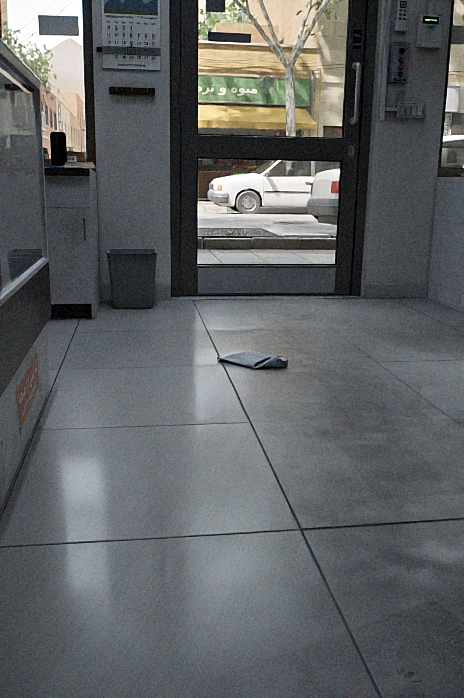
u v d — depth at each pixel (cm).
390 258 388.1
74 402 200.9
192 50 350.5
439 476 153.8
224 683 89.0
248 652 95.0
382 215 380.8
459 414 196.4
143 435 176.0
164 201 361.1
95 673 90.3
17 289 148.1
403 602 107.2
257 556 119.8
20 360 150.1
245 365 241.8
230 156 367.5
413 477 153.1
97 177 352.8
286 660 93.5
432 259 388.5
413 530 129.8
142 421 186.2
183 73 352.8
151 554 119.9
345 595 109.0
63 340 277.7
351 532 128.9
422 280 394.5
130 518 132.7
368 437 177.0
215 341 280.6
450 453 167.1
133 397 206.5
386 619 102.6
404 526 131.3
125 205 358.7
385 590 110.0
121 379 225.0
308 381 226.4
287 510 137.0
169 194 360.5
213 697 86.5
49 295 201.7
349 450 168.1
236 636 98.4
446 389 220.3
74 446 167.9
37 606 104.4
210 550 121.6
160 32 338.9
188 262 379.3
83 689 87.3
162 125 350.8
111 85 342.0
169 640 97.3
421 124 370.5
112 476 151.3
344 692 87.7
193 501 140.2
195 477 151.6
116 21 334.1
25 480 148.4
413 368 244.9
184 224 373.5
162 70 343.8
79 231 308.5
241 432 179.3
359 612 104.6
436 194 381.1
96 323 312.0
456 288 359.8
